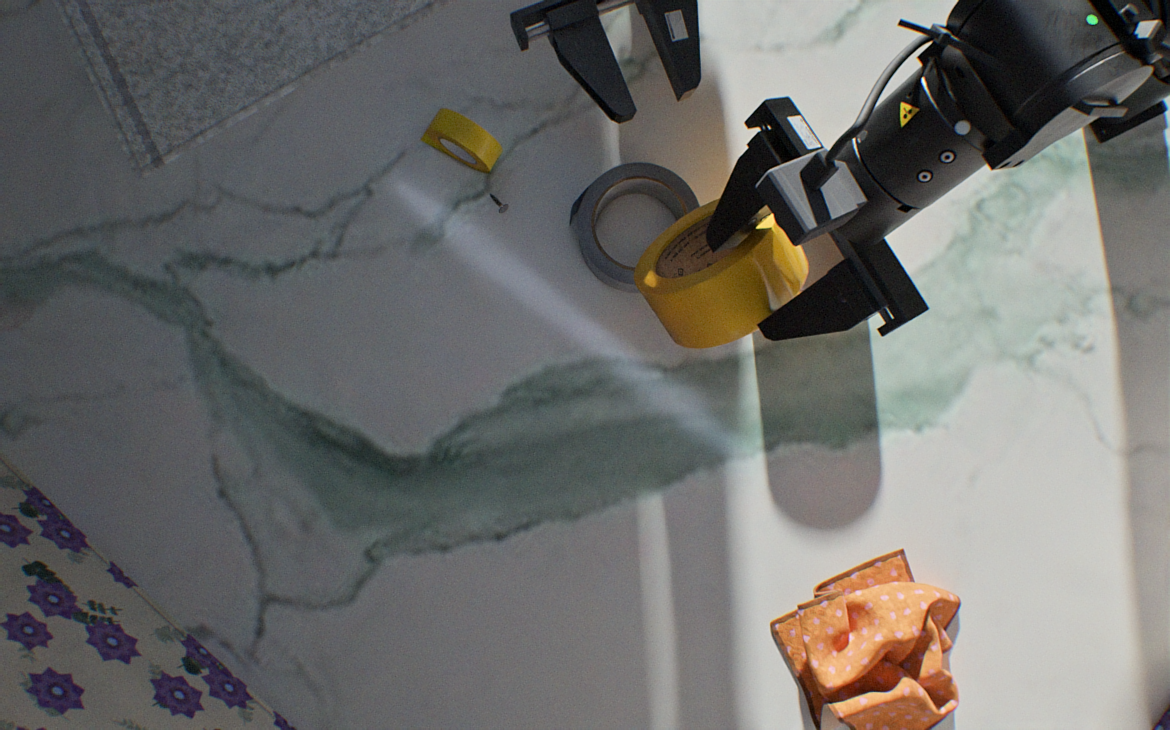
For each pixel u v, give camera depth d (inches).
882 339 26.52
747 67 27.30
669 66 19.98
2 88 27.33
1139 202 26.92
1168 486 26.09
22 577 21.74
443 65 27.32
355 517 26.06
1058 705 25.49
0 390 26.41
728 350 26.50
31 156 27.11
